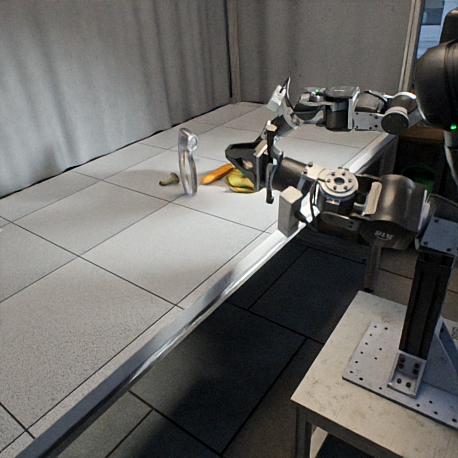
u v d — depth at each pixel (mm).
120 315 724
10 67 1127
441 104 498
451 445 821
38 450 543
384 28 1427
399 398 907
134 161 1366
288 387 1516
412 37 1360
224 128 1598
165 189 1159
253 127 1581
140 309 734
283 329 1766
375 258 1815
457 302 1828
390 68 1481
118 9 1340
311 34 1593
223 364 1629
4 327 720
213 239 915
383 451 835
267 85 1815
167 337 706
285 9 1628
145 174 1263
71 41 1243
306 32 1601
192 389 1539
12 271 867
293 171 624
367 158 1300
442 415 866
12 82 1140
